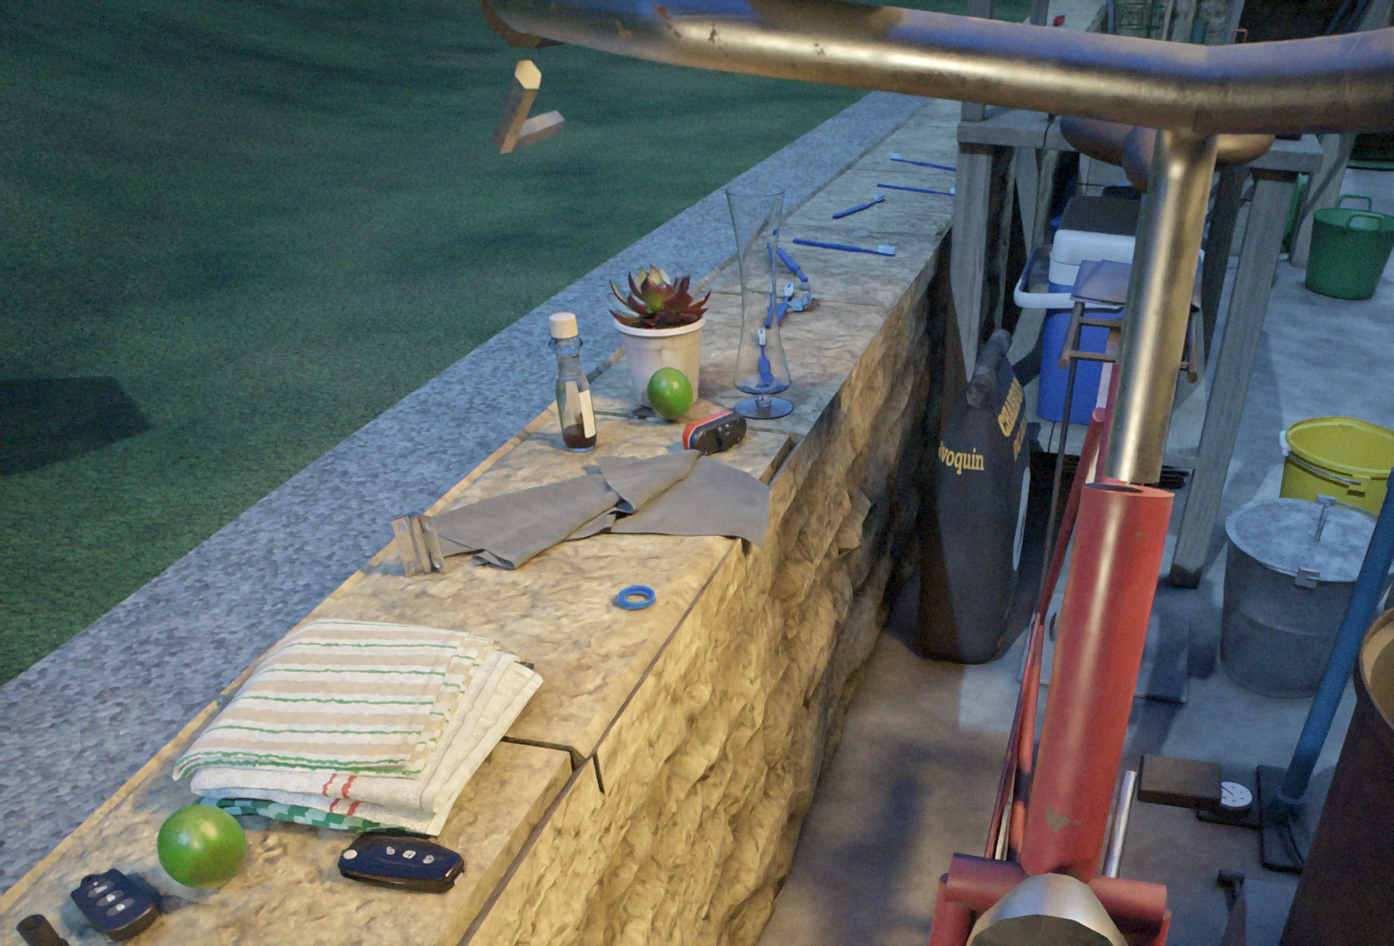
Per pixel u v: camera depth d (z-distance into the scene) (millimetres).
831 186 2152
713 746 1109
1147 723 1874
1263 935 1234
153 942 649
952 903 512
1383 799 882
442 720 750
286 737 726
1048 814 479
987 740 1829
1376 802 892
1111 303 1135
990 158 1765
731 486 1111
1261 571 1777
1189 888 1580
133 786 760
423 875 677
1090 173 4064
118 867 694
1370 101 311
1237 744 1837
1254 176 1938
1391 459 2234
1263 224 1747
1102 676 444
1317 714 1543
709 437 1158
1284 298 3758
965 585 1862
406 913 672
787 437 1215
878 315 1543
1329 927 998
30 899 671
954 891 507
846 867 1595
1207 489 2073
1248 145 813
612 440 1196
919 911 1533
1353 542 1790
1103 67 319
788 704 1381
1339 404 3012
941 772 1764
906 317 1669
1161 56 316
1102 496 416
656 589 964
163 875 689
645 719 882
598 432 1212
